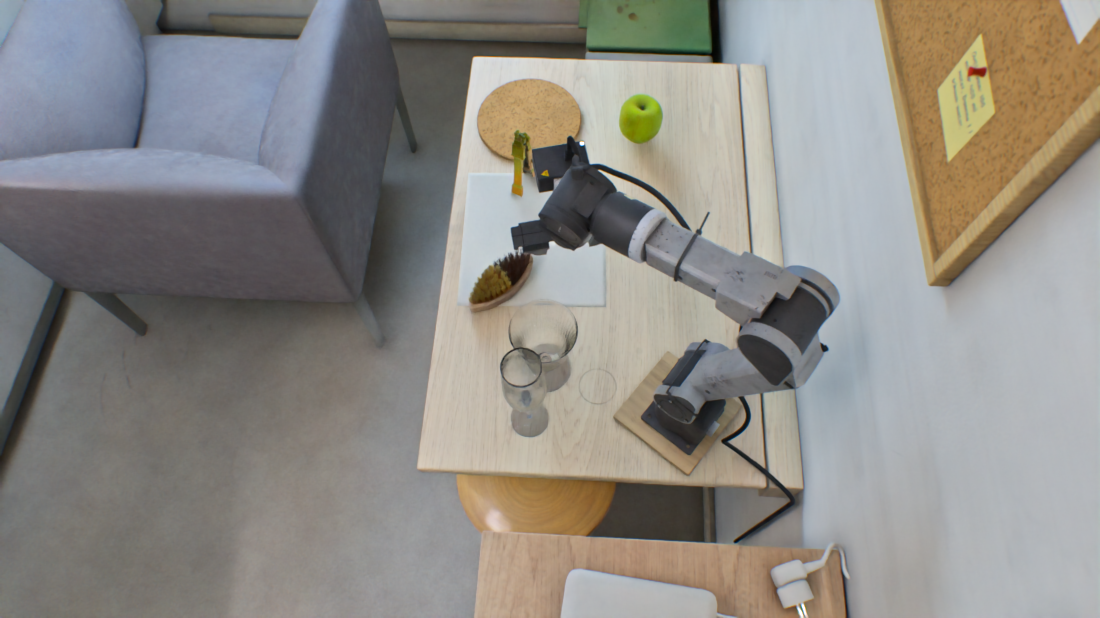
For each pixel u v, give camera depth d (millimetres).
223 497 1793
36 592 1703
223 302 2025
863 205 870
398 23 2383
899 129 736
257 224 1376
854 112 913
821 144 1037
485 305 1157
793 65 1198
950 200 638
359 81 1598
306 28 1518
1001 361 571
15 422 1883
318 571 1715
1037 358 526
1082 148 480
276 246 1442
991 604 569
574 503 1334
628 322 1161
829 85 1013
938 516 659
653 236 737
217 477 1815
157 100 1721
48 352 1967
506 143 1305
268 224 1375
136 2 2218
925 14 701
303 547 1739
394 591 1694
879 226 820
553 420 1093
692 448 1059
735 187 1268
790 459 1062
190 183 1318
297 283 1585
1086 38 470
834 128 985
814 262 1046
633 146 1310
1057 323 506
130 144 1637
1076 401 483
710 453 1068
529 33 2391
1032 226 539
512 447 1077
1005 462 560
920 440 700
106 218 1387
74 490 1805
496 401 1108
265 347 1965
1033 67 526
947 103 649
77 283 1656
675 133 1321
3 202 1363
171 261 1522
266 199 1315
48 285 1904
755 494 1325
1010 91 553
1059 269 506
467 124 1338
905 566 719
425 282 2043
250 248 1453
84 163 1353
